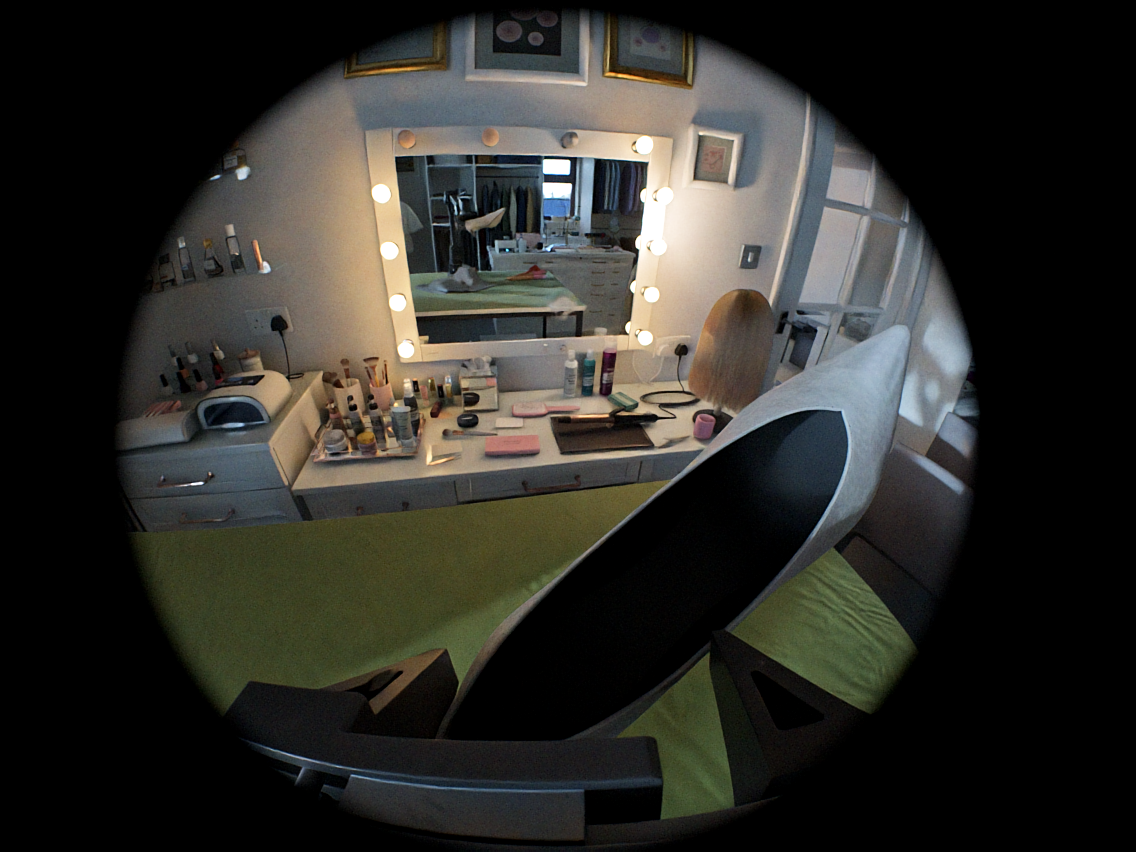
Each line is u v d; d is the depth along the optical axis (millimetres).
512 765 53
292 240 1032
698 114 1032
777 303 1429
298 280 1096
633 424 1235
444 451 1093
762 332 984
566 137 940
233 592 536
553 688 146
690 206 1189
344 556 613
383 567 598
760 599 115
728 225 1243
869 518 1372
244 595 534
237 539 628
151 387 1153
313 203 991
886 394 149
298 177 944
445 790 52
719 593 158
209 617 493
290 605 528
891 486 1271
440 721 99
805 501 180
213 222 944
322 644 482
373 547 632
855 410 144
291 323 1159
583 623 156
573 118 996
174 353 1077
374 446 1082
